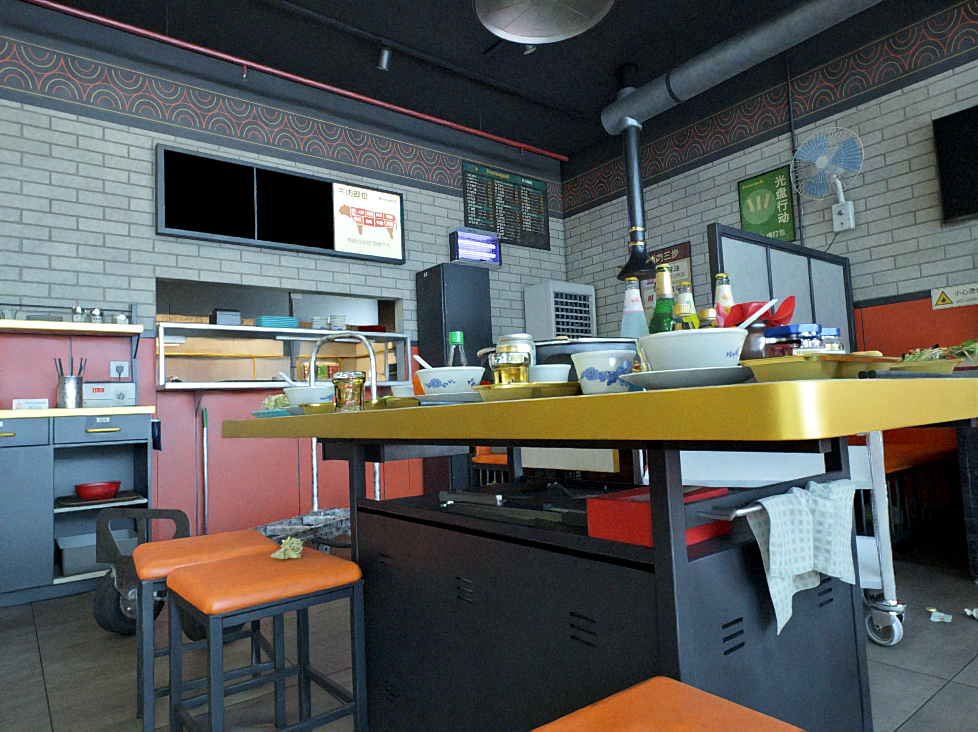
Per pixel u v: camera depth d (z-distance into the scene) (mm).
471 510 1163
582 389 741
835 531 846
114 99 3480
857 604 1019
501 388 742
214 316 3778
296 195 4016
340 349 8802
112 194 3436
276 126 4047
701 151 4519
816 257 3442
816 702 918
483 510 1129
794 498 818
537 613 925
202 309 6762
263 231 3863
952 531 3264
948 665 1675
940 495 3352
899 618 1819
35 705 1701
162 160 3541
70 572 2831
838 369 532
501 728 989
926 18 3419
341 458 1547
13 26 3221
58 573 2892
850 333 3630
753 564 846
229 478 3681
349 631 2173
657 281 1337
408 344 4415
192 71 3753
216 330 3668
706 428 464
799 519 814
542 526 983
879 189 3597
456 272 4396
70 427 2841
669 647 737
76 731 1542
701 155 4519
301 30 3604
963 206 3223
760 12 3644
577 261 5491
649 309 4868
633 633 784
